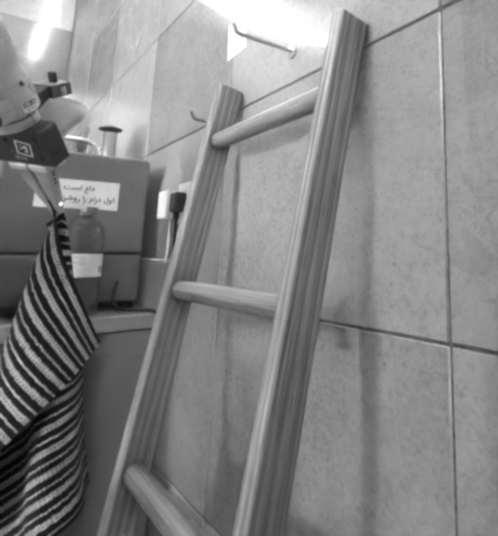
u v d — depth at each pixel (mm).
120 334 884
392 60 516
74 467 742
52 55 2527
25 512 701
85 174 963
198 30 1016
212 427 731
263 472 390
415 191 465
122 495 595
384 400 461
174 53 1126
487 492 366
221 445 701
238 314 713
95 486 825
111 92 1623
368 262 504
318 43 637
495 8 418
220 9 932
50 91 751
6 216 866
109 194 987
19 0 2459
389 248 482
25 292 767
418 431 424
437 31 470
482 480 370
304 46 665
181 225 700
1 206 863
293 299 433
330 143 488
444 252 428
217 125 753
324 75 507
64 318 779
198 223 710
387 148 504
